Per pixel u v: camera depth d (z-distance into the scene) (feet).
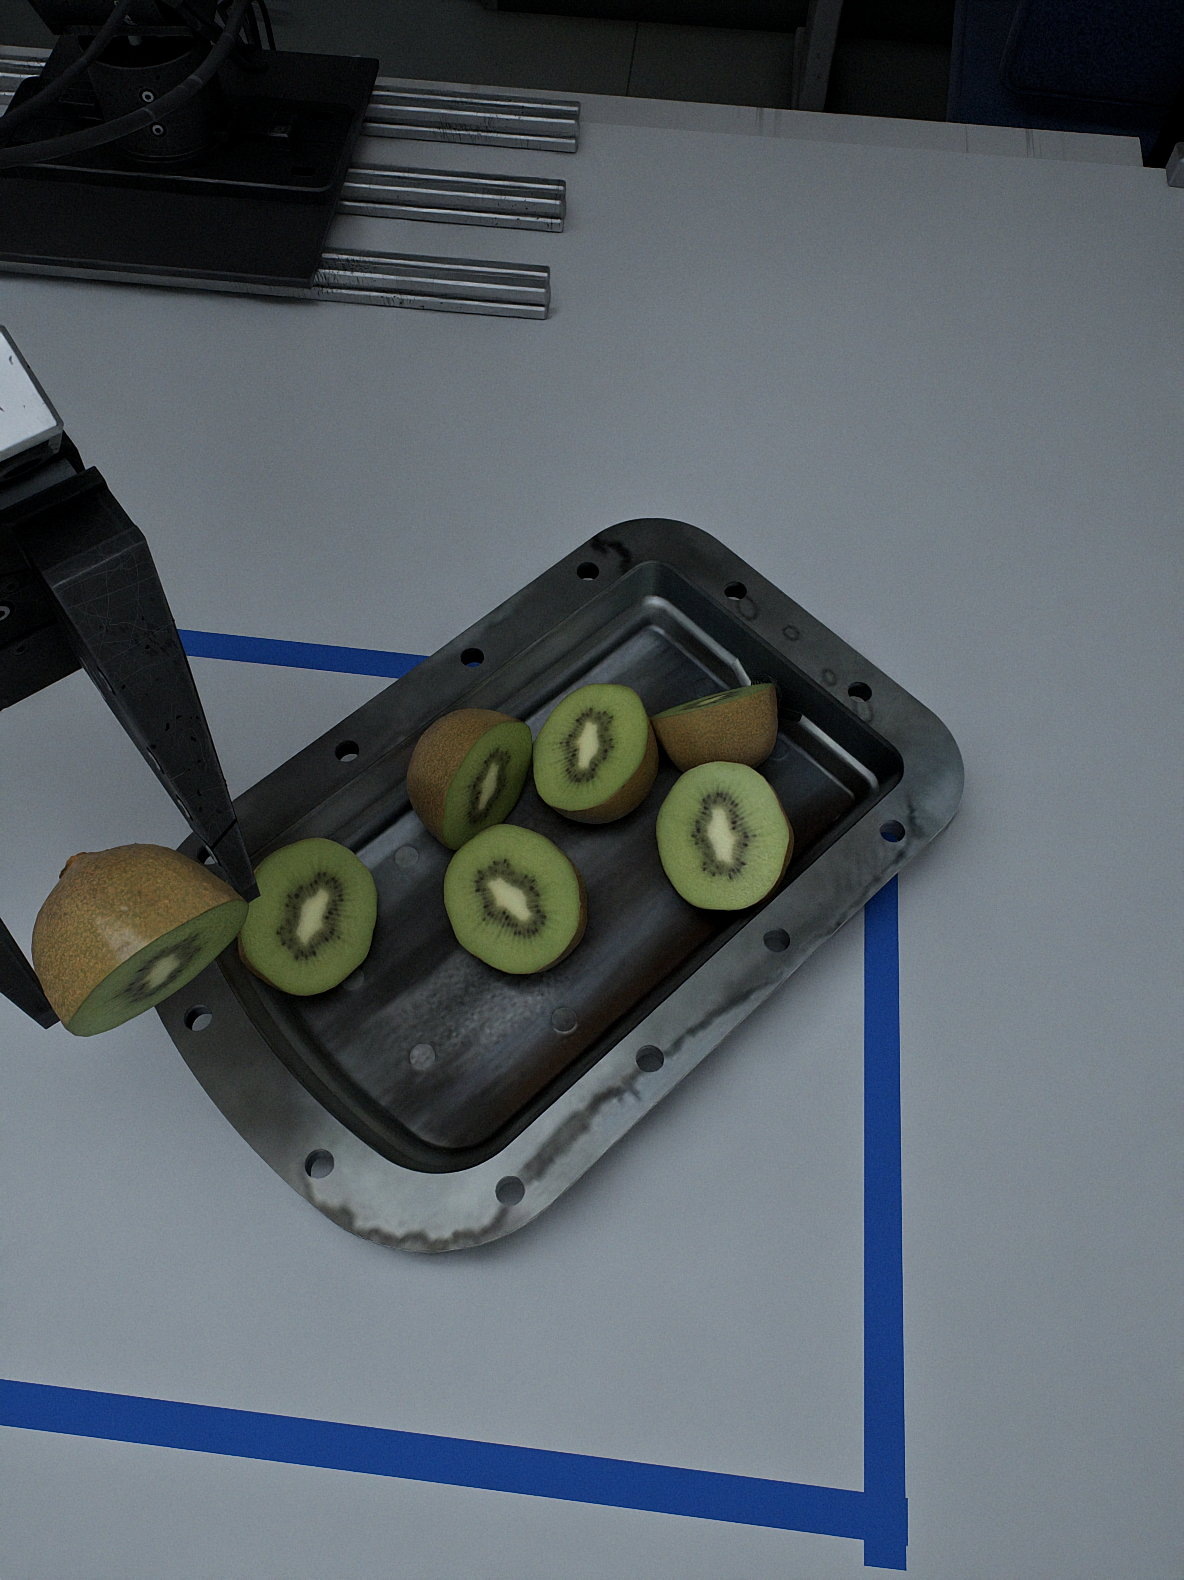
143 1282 1.486
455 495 2.055
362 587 1.965
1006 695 1.886
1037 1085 1.609
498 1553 1.362
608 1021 1.627
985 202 2.410
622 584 1.849
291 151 2.270
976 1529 1.378
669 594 1.883
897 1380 1.445
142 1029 1.629
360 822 1.716
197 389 2.158
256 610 1.942
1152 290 2.302
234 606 1.945
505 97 2.435
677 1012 1.529
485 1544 1.366
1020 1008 1.657
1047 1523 1.382
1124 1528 1.381
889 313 2.266
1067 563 2.005
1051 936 1.705
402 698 1.734
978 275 2.315
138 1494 1.384
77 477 1.018
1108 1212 1.537
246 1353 1.451
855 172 2.447
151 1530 1.368
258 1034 1.509
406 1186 1.429
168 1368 1.443
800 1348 1.461
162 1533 1.367
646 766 1.649
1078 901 1.730
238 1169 1.548
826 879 1.614
